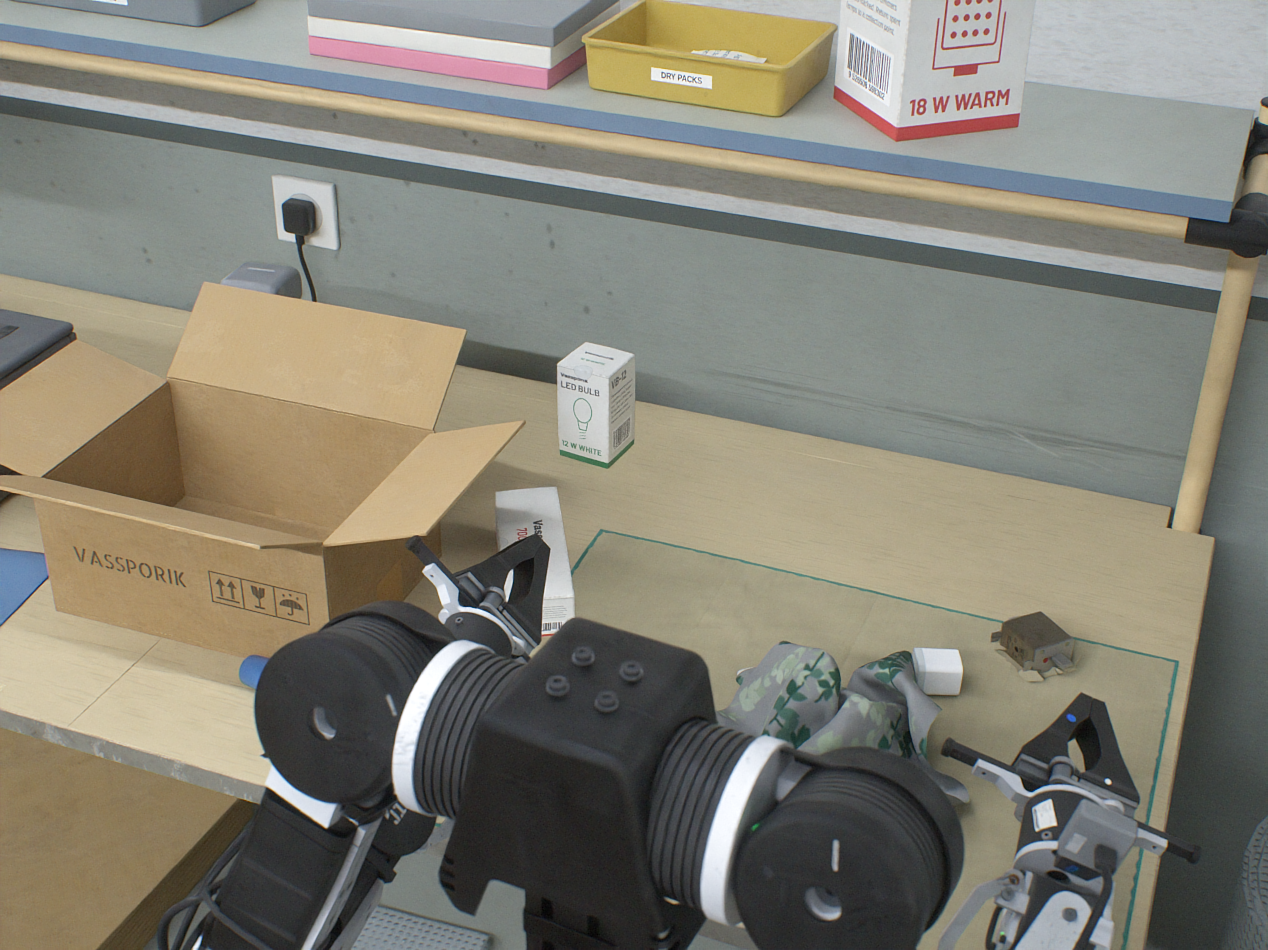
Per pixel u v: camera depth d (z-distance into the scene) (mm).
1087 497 1827
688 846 889
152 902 2126
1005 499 1821
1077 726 1174
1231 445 1776
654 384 2003
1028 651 1548
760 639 1596
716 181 1848
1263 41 1577
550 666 938
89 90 2102
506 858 943
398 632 1004
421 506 1471
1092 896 1082
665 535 1750
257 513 1763
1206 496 1813
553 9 1621
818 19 1721
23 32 1748
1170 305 1728
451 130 1940
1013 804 1405
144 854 2156
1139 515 1797
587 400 1831
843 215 1812
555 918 988
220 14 1777
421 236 2024
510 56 1599
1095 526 1777
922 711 1404
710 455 1892
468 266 2020
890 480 1851
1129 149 1486
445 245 2017
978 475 1863
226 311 1731
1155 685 1546
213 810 2227
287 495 1739
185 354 1722
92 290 2258
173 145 2094
